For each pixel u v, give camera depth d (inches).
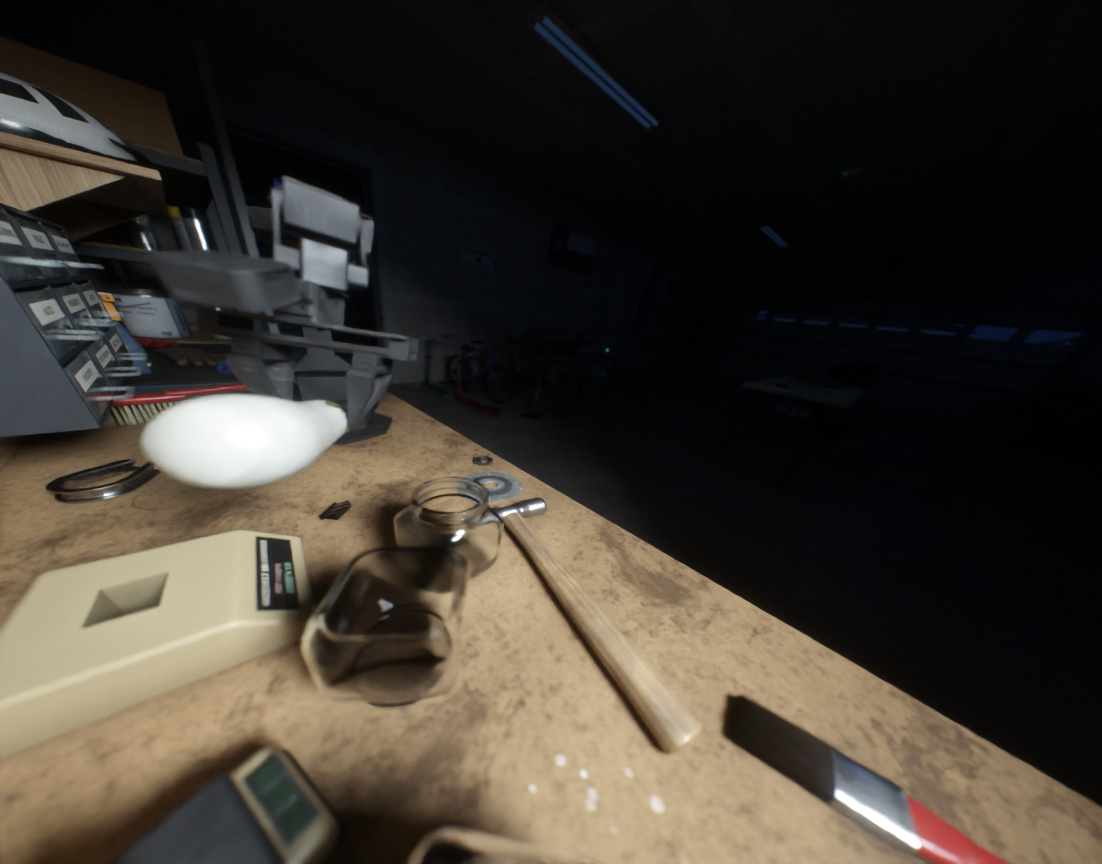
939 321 222.12
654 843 7.11
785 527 72.92
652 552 16.24
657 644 11.57
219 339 53.56
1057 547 78.01
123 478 15.99
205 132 81.01
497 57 78.15
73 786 6.96
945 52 63.47
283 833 5.86
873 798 7.89
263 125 90.56
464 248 142.76
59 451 18.82
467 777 7.77
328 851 6.16
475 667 10.15
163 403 23.91
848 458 123.92
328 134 98.62
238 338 9.85
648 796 7.81
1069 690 42.97
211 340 51.99
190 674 8.56
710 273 288.98
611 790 7.84
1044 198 112.50
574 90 86.42
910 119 82.52
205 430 6.48
